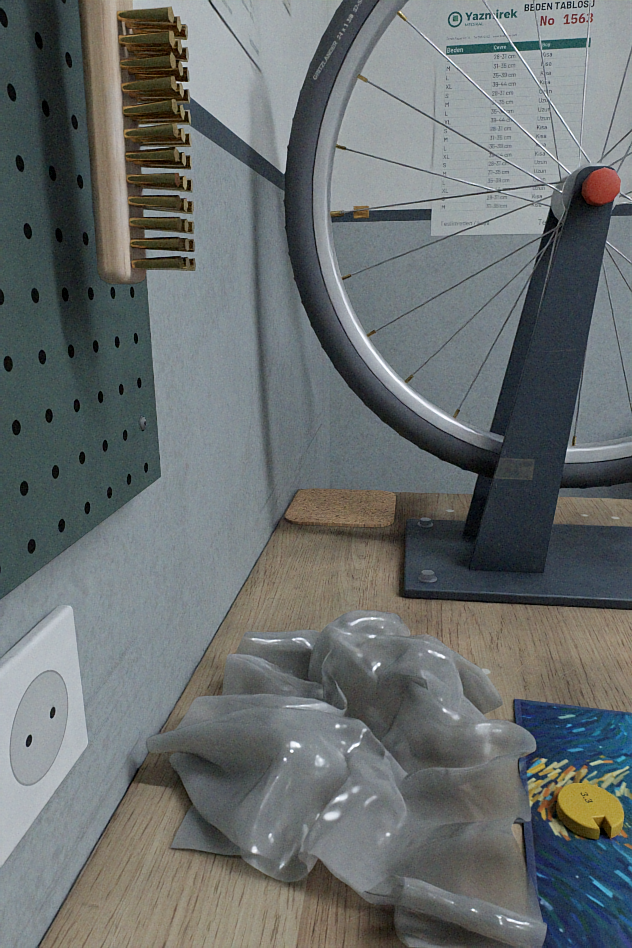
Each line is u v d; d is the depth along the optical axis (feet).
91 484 1.107
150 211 1.523
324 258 2.378
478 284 4.596
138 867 1.262
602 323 4.552
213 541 2.084
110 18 0.867
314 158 2.300
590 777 1.468
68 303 1.018
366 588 2.405
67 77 0.998
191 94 1.778
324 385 4.620
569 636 2.065
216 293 2.047
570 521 3.053
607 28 4.114
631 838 1.306
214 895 1.202
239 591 2.424
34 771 1.024
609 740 1.585
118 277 0.951
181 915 1.165
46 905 1.152
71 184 1.018
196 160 1.830
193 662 1.918
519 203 4.428
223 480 2.178
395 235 4.588
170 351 1.672
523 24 4.164
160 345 1.605
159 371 1.603
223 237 2.106
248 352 2.464
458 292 4.628
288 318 3.231
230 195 2.172
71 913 1.171
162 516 1.647
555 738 1.594
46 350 0.961
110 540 1.363
